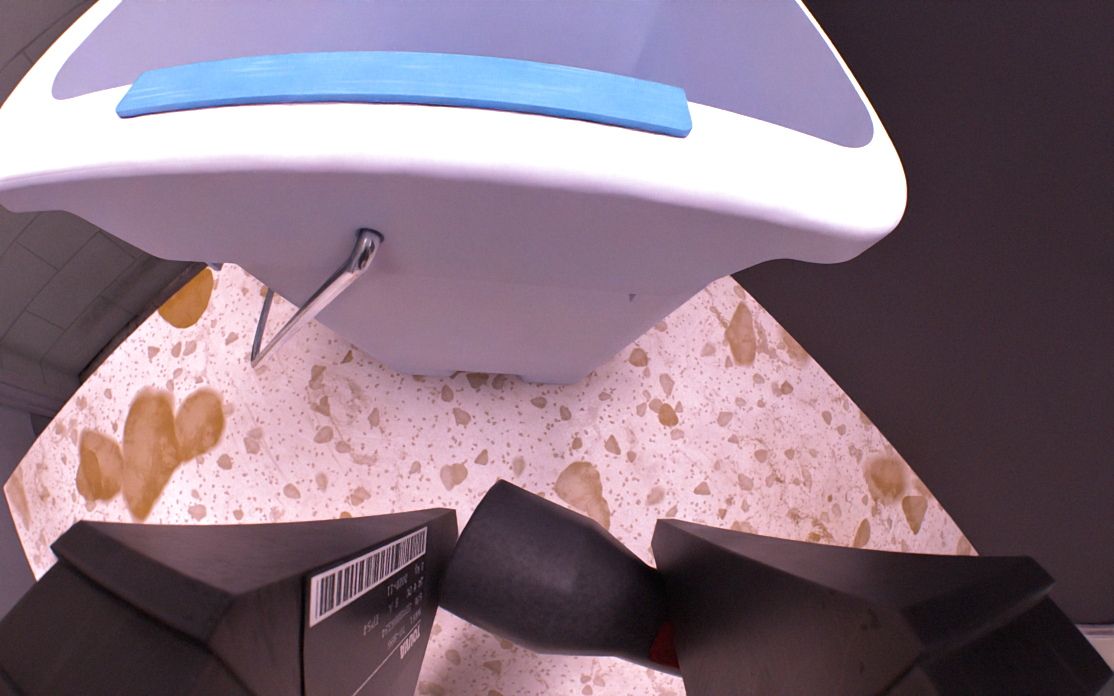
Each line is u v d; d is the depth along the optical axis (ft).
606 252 0.264
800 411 1.393
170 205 0.194
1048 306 0.658
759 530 1.197
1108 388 0.563
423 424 1.155
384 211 0.219
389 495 1.057
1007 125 0.552
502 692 0.887
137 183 0.169
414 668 0.206
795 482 1.282
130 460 0.883
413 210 0.220
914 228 0.883
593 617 0.265
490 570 0.274
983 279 0.789
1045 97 0.449
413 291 0.537
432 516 0.285
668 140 0.216
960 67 0.565
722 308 1.498
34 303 2.161
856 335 1.256
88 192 0.165
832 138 0.344
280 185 0.190
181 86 0.169
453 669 0.892
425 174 0.192
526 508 0.320
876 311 1.135
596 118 0.207
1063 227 0.547
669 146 0.214
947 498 1.287
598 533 0.320
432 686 0.859
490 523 0.297
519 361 0.952
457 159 0.189
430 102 0.194
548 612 0.260
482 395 1.222
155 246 0.238
